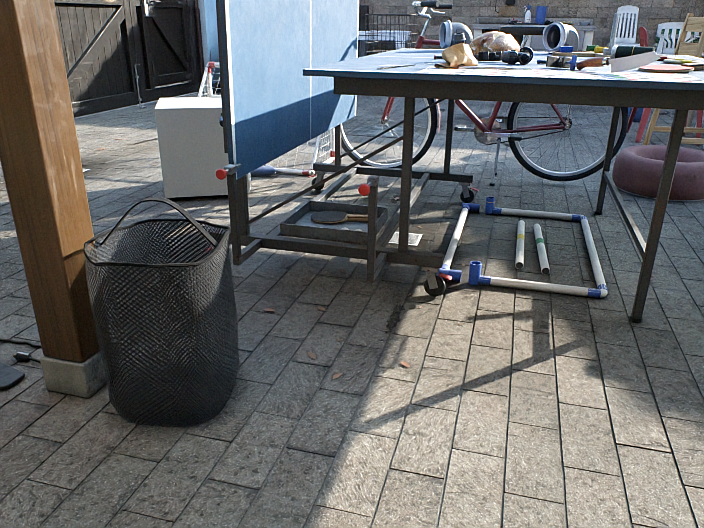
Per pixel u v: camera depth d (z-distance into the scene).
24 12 1.184
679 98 1.604
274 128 2.221
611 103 1.652
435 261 2.023
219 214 2.932
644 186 3.273
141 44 6.327
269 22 2.058
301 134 2.509
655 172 3.218
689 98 1.598
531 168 3.521
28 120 1.246
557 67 1.911
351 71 1.721
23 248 1.382
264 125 2.129
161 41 6.656
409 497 1.209
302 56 2.404
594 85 1.566
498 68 1.824
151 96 6.527
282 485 1.237
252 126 2.033
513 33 3.276
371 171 3.218
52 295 1.413
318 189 3.349
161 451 1.328
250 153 2.046
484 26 7.325
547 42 2.752
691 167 3.168
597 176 3.742
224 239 1.366
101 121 5.479
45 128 1.271
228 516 1.158
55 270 1.381
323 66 1.868
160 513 1.162
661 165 3.207
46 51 1.250
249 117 2.002
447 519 1.157
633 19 7.309
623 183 3.391
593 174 3.791
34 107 1.237
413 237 2.645
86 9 5.488
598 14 7.476
